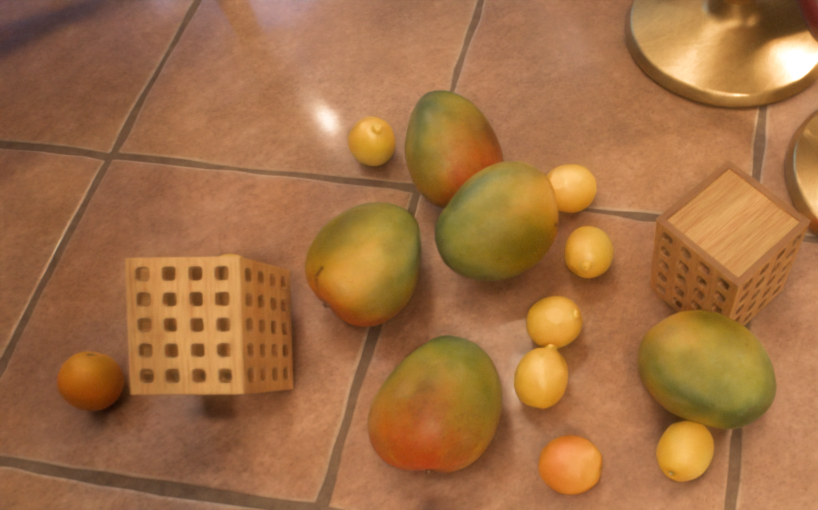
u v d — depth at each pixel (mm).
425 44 1062
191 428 819
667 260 817
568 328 818
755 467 815
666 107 1021
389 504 790
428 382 718
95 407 795
